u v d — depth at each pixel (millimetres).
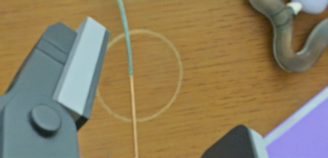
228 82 280
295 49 297
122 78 248
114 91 248
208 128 282
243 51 279
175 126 271
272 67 292
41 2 219
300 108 312
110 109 249
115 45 241
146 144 265
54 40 83
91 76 76
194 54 264
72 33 90
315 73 310
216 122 284
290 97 306
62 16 225
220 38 269
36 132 55
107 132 252
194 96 272
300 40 297
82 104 68
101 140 252
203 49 266
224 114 285
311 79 310
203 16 260
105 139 253
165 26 251
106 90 246
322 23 293
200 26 261
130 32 243
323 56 310
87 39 85
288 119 308
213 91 277
